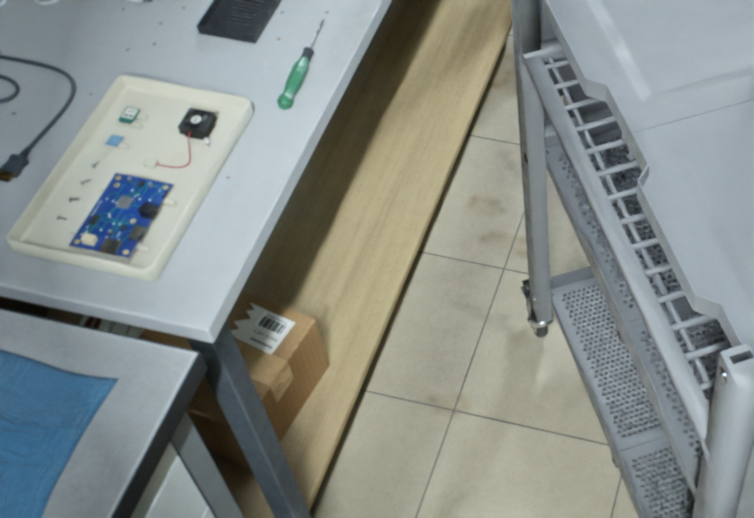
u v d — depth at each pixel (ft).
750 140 3.978
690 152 3.936
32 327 3.682
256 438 4.444
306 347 5.617
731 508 3.893
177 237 3.863
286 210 6.573
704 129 3.988
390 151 6.854
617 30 4.319
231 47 4.478
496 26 7.529
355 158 6.818
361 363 5.953
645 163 3.840
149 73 4.388
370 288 6.244
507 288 6.964
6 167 4.050
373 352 6.018
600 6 4.398
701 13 4.382
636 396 5.998
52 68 4.383
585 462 6.259
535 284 6.165
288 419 5.678
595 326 6.263
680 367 3.933
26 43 4.486
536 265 6.032
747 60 4.224
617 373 6.082
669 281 5.039
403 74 7.252
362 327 6.089
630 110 4.042
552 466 6.244
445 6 7.646
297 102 4.298
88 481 3.356
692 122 4.008
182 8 4.615
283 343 5.527
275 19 4.578
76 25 4.550
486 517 6.061
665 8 4.398
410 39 7.449
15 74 4.381
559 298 6.375
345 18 4.584
